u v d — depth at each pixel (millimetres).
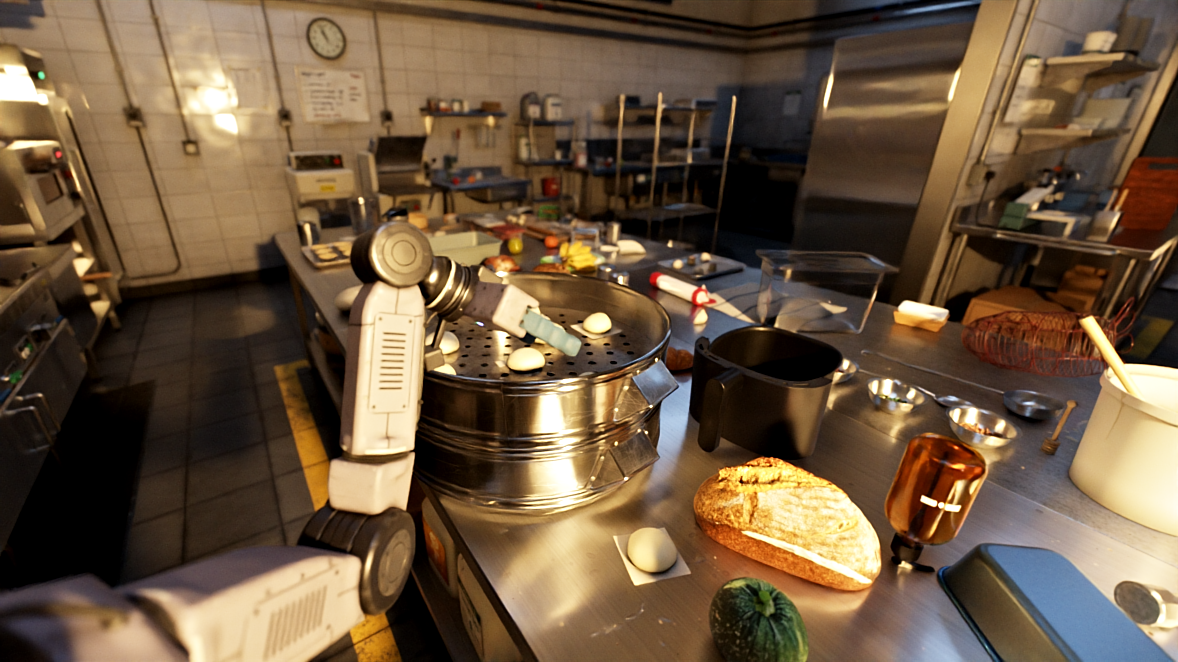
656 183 5881
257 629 319
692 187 6358
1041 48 2377
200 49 3701
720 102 6984
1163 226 2333
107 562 1606
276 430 2289
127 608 260
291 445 2183
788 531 632
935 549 683
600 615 590
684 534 706
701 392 934
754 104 7008
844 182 2756
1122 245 2041
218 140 3946
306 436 2246
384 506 478
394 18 4351
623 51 5795
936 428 953
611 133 6098
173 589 290
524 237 2509
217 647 282
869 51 2518
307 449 2157
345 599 415
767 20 6595
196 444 2188
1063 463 856
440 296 527
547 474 711
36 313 1825
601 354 919
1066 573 560
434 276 516
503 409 664
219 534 1713
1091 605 523
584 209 5902
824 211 2883
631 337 992
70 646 228
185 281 4134
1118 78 2809
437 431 715
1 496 1291
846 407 1022
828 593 618
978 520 733
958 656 546
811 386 799
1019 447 898
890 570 650
